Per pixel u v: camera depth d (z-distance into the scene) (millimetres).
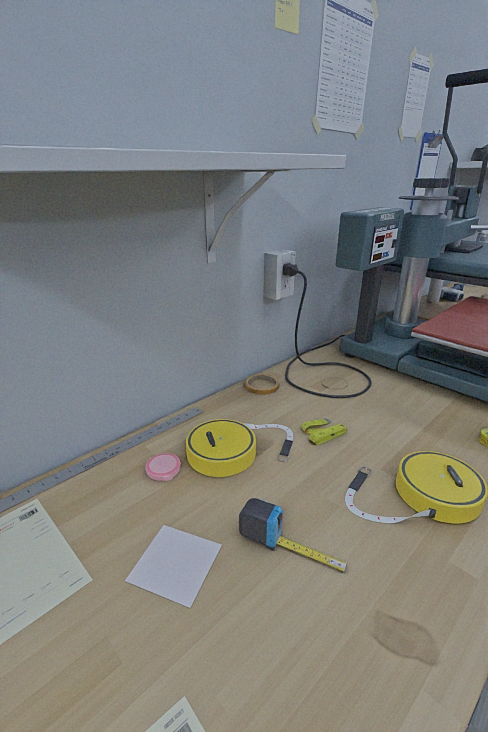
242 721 407
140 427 903
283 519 642
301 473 739
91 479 731
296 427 871
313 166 640
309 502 674
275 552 587
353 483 709
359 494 690
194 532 621
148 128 693
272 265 991
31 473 753
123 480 727
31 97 563
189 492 698
